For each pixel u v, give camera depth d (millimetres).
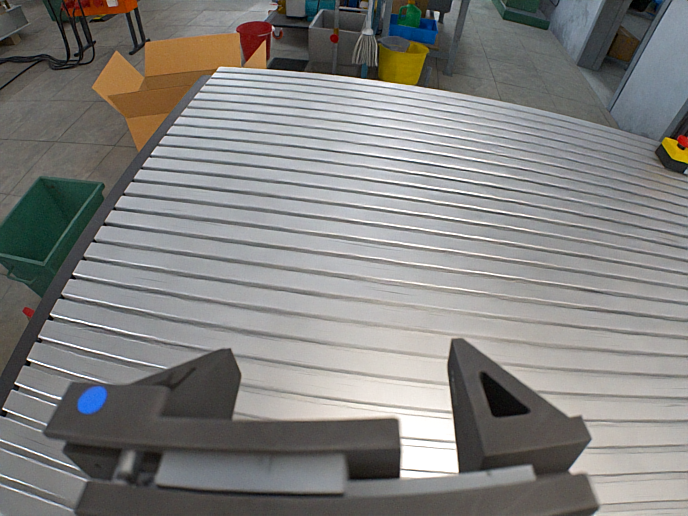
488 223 616
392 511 60
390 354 476
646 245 620
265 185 631
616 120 2733
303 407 415
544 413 98
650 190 729
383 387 436
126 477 70
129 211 587
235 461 71
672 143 779
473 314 513
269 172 651
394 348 468
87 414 78
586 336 495
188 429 75
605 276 576
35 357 412
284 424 76
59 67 2720
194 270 516
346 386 434
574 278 558
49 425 75
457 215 621
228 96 803
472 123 810
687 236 654
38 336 431
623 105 2634
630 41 3366
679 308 536
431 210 623
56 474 335
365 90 855
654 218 677
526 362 466
